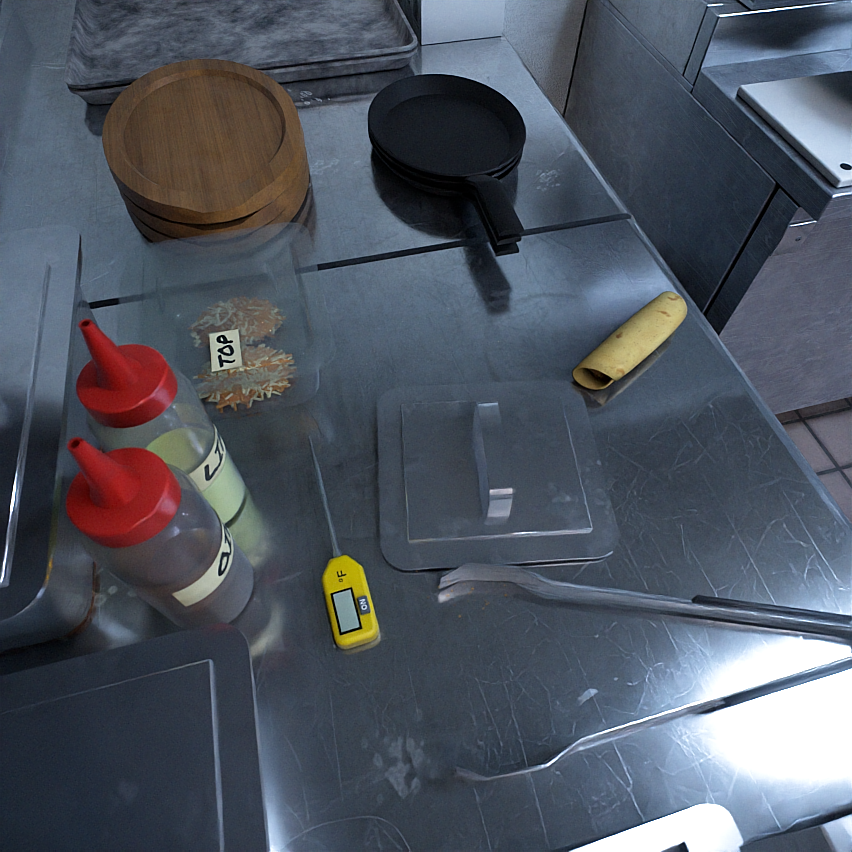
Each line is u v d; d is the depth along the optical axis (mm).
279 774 352
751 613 387
